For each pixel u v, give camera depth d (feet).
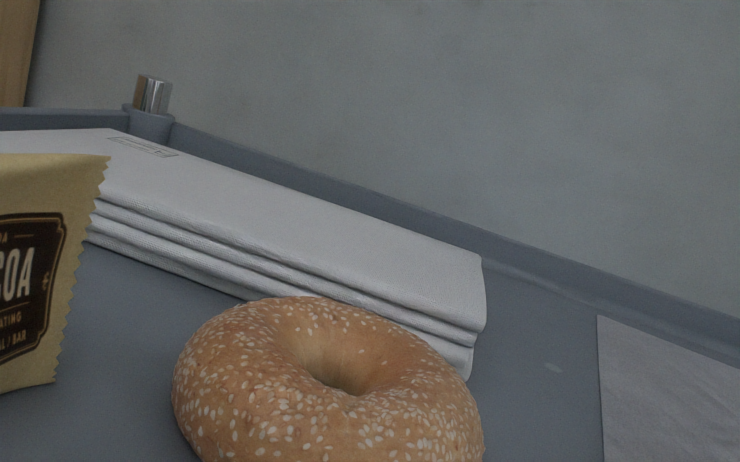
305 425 0.453
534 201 1.620
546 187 1.607
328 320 0.625
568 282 1.375
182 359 0.527
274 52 1.694
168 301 0.744
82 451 0.463
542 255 1.376
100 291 0.716
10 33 1.713
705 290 1.570
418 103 1.637
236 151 1.486
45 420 0.482
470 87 1.601
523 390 0.813
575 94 1.549
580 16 1.513
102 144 1.010
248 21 1.694
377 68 1.643
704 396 1.003
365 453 0.452
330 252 0.817
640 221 1.573
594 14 1.506
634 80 1.514
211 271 0.792
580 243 1.615
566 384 0.879
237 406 0.461
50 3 1.810
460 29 1.579
